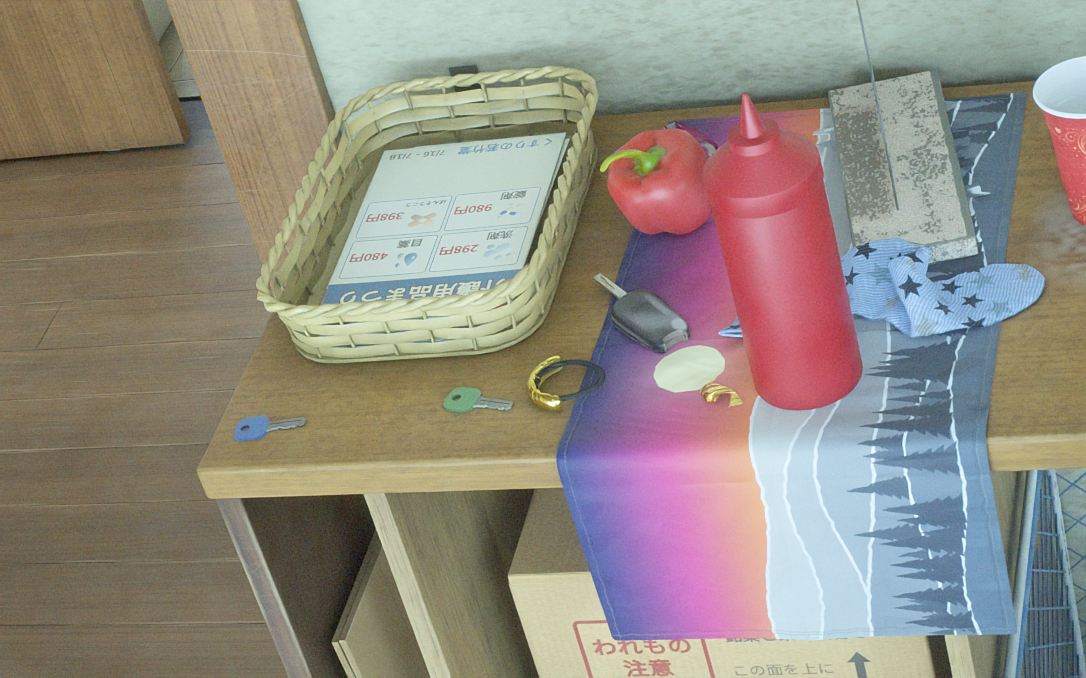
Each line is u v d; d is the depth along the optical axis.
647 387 1.858
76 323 3.844
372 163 2.194
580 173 2.078
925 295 1.824
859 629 1.844
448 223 2.062
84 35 4.100
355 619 2.077
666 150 1.984
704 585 1.854
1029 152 1.978
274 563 1.988
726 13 2.114
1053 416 1.721
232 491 1.919
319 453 1.894
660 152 1.988
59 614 3.290
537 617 2.062
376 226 2.085
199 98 4.318
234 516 1.951
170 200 4.069
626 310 1.919
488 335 1.956
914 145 1.990
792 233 1.708
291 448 1.908
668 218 1.973
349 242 2.075
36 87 4.189
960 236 1.880
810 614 1.843
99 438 3.587
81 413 3.648
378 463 1.868
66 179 4.209
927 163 1.966
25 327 3.872
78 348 3.787
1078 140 1.824
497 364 1.929
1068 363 1.762
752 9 2.106
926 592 1.807
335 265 2.086
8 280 3.996
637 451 1.801
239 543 1.968
